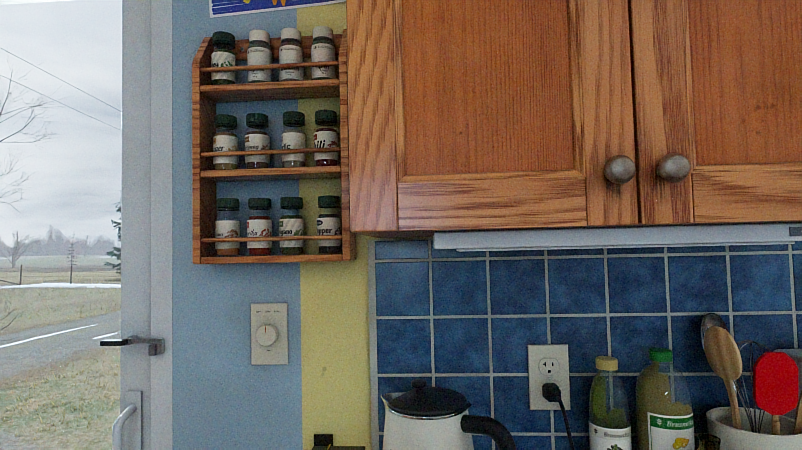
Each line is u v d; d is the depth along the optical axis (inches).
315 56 32.75
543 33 21.51
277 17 35.24
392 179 21.33
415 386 26.63
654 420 28.25
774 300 31.47
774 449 25.65
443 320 33.01
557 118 21.28
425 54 21.86
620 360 32.02
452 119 21.63
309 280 34.14
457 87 21.68
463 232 22.37
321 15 35.00
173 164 35.31
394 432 25.10
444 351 32.91
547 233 22.07
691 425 28.02
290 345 34.03
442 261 33.22
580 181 20.72
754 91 20.71
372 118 21.53
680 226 21.67
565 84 21.33
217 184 34.98
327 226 32.04
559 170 21.06
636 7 20.89
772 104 20.63
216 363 34.37
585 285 32.42
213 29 35.57
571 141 21.19
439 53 21.82
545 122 21.32
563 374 32.04
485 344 32.73
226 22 35.52
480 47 21.69
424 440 24.22
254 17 35.37
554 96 21.34
